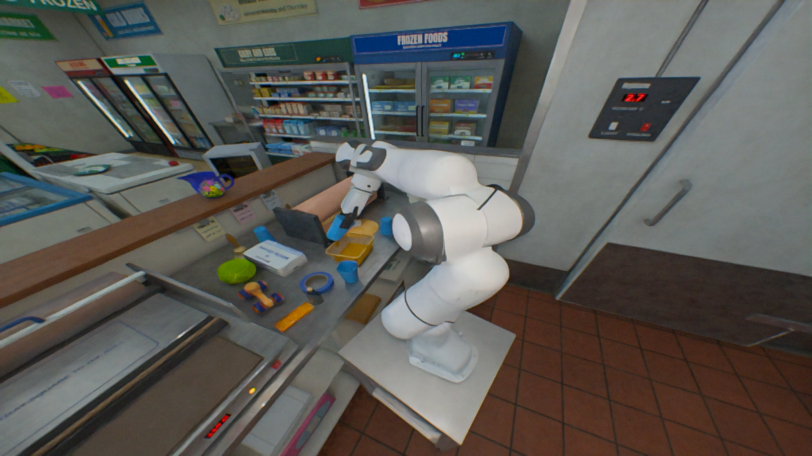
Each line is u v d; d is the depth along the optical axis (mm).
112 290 651
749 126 802
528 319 1633
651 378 1309
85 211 1743
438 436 1027
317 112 3661
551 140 1128
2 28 3833
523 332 1554
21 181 2057
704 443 1082
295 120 3646
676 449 1067
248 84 4006
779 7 684
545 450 1076
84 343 601
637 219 1144
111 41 4481
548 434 1122
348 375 1266
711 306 1321
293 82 3153
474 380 711
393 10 2655
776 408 1182
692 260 1183
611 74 903
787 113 754
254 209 1206
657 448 1072
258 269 982
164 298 716
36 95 4265
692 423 1142
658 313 1489
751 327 1322
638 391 1259
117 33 4286
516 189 1359
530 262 1711
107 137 5127
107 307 684
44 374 540
